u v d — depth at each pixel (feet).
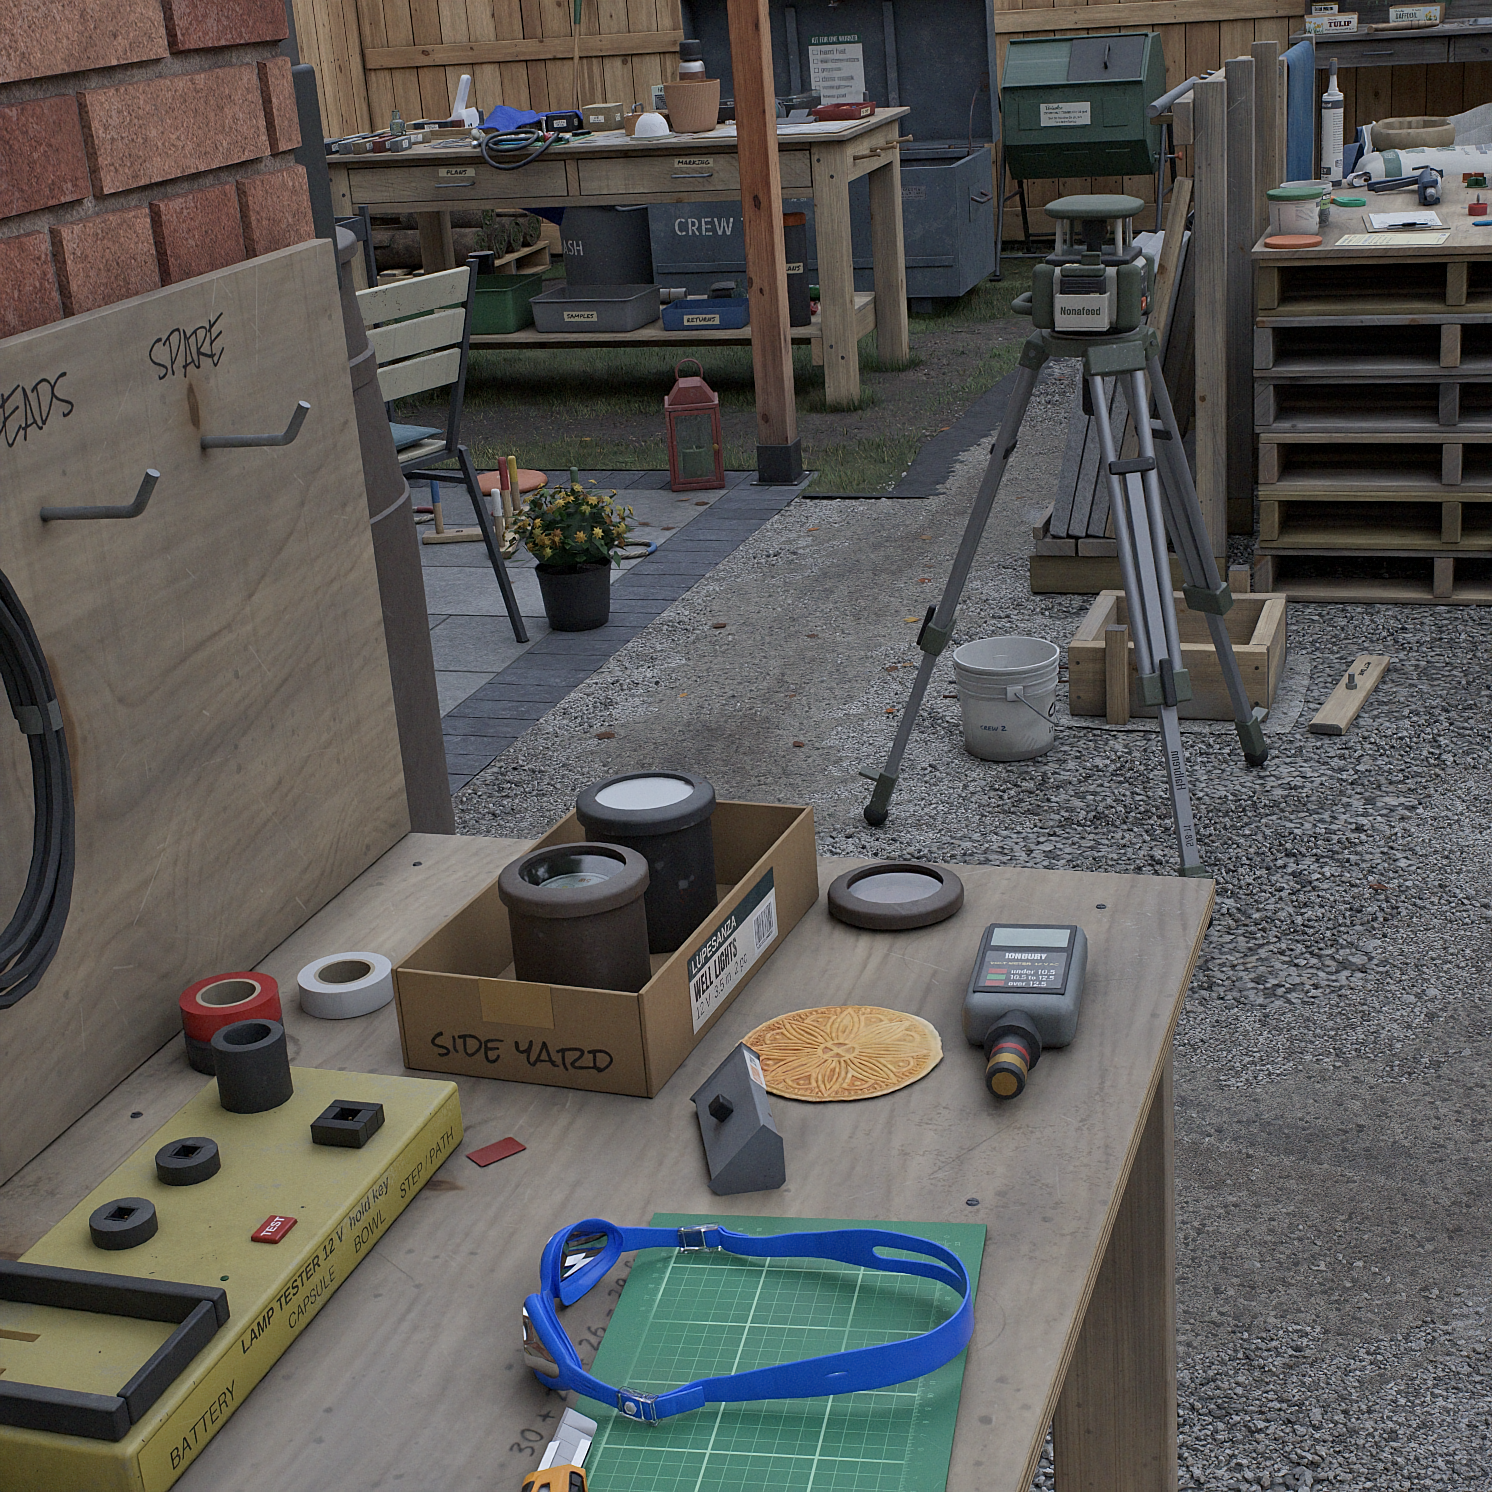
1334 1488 7.578
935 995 4.857
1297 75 21.163
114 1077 4.718
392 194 24.715
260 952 5.252
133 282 4.851
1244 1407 7.984
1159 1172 5.373
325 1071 4.448
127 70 4.838
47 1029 4.493
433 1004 4.633
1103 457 11.601
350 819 5.634
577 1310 3.857
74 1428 3.402
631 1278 3.916
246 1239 3.894
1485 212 16.550
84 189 4.674
